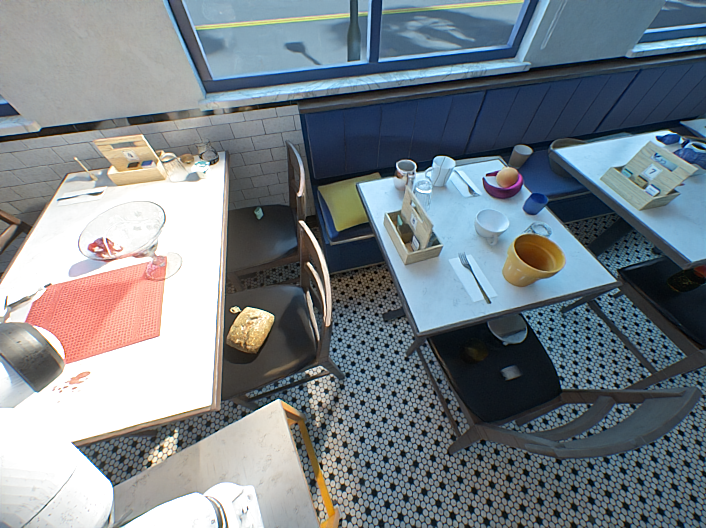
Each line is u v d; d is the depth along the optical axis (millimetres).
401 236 885
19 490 264
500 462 1158
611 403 752
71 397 661
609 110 1712
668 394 631
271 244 1315
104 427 623
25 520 265
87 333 755
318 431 1233
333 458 1173
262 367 972
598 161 1205
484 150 1707
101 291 835
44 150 1168
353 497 1097
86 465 328
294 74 1224
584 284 832
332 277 1725
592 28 1326
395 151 1548
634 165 1053
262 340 988
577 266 872
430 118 1437
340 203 1341
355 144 1450
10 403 321
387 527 1044
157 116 1170
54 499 284
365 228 1353
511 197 1071
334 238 1331
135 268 885
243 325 974
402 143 1517
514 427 1233
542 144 1837
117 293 830
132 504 652
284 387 1160
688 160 1079
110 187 1137
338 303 1615
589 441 595
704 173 1093
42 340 344
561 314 1557
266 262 1263
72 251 934
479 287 822
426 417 1260
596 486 1108
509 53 1385
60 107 1064
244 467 692
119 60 996
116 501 656
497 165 1196
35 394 666
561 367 1385
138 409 644
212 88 1190
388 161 1592
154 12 921
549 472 1136
